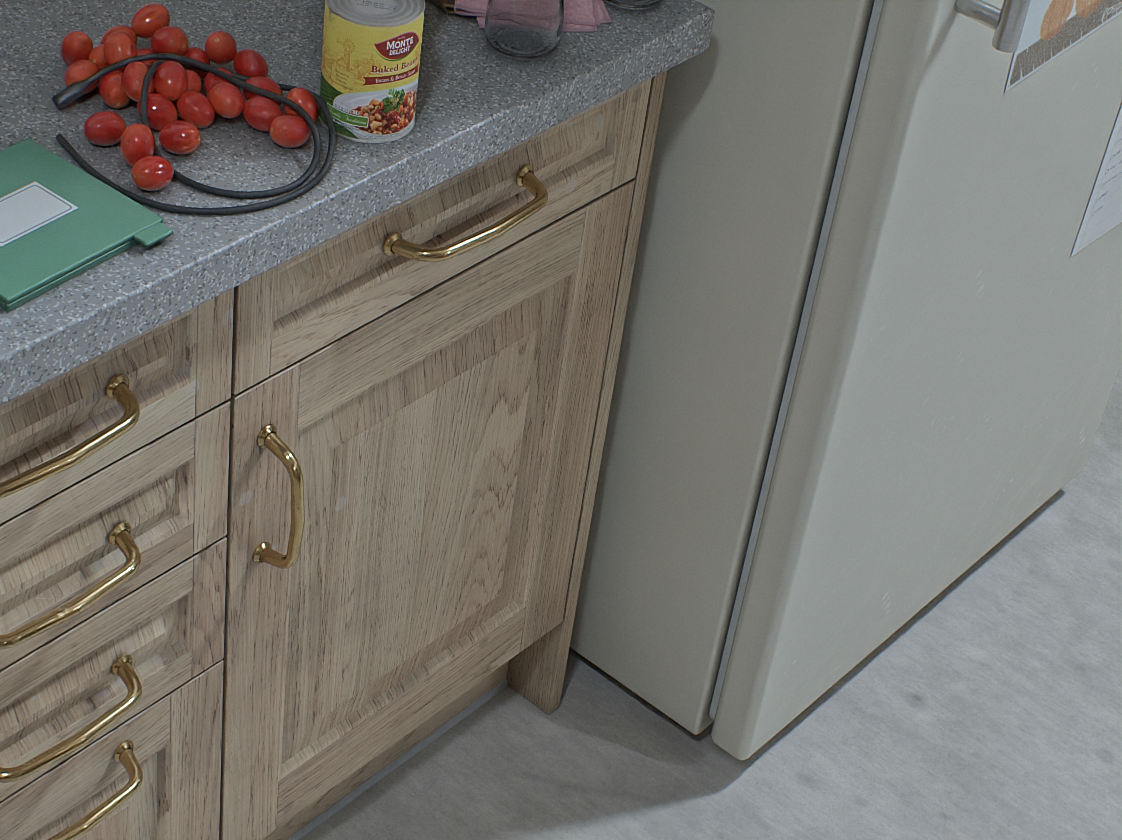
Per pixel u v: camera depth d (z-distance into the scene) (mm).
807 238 1984
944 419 2314
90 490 1600
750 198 2009
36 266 1455
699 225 2067
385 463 1907
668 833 2338
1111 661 2629
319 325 1722
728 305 2087
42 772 1733
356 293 1741
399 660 2110
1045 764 2482
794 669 2342
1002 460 2546
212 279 1521
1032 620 2670
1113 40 2143
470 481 2041
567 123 1861
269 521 1807
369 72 1603
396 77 1613
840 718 2502
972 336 2252
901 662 2585
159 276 1480
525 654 2430
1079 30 2057
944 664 2591
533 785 2368
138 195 1544
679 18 1854
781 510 2158
